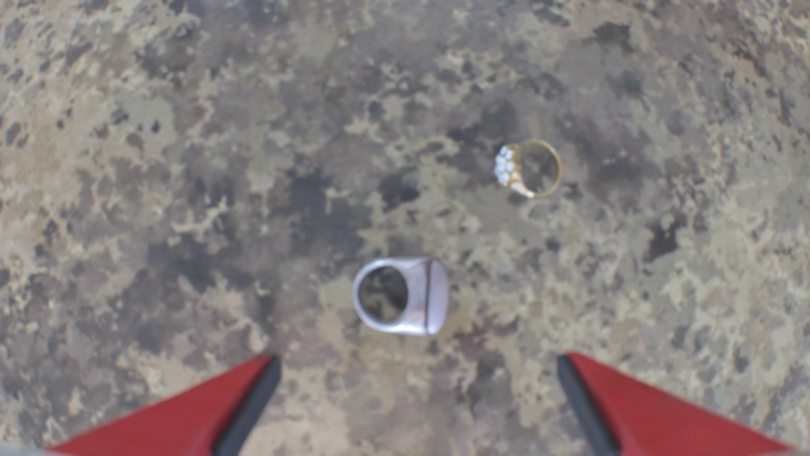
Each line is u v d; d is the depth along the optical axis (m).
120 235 0.144
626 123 0.151
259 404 0.082
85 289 0.142
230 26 0.151
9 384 0.138
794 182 0.151
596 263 0.147
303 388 0.141
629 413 0.065
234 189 0.146
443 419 0.141
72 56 0.149
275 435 0.140
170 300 0.142
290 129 0.148
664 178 0.150
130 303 0.142
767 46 0.156
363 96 0.150
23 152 0.145
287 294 0.144
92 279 0.142
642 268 0.147
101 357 0.140
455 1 0.154
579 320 0.145
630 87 0.152
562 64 0.152
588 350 0.144
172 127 0.147
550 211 0.148
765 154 0.152
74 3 0.151
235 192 0.146
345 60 0.151
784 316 0.147
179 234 0.144
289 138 0.148
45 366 0.139
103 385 0.139
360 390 0.142
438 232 0.146
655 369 0.144
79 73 0.148
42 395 0.138
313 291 0.144
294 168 0.147
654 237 0.148
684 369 0.144
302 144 0.148
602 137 0.151
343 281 0.144
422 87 0.150
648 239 0.148
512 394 0.142
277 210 0.146
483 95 0.151
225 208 0.145
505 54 0.152
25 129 0.146
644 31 0.155
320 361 0.142
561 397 0.143
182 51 0.150
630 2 0.156
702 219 0.149
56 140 0.146
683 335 0.145
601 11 0.155
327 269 0.145
